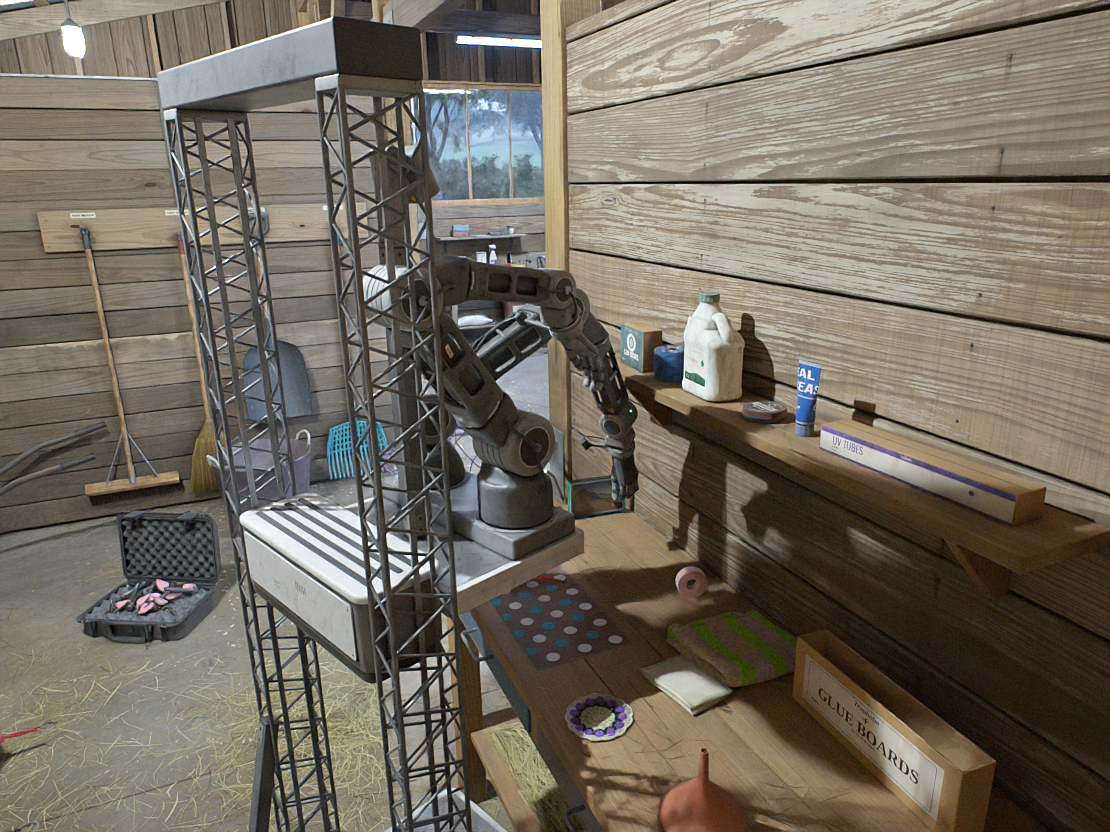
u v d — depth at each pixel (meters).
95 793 2.331
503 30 6.168
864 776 1.209
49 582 3.590
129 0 6.468
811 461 1.222
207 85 1.117
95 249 3.881
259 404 4.357
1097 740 1.026
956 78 1.083
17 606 3.388
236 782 2.363
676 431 1.915
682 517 1.944
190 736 2.565
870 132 1.235
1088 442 0.984
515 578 1.342
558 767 1.410
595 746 1.284
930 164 1.141
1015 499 0.969
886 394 1.279
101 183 3.841
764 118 1.461
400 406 1.089
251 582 1.476
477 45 7.857
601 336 1.638
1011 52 1.006
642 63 1.829
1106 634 0.995
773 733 1.306
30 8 6.220
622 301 2.082
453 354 1.223
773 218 1.478
